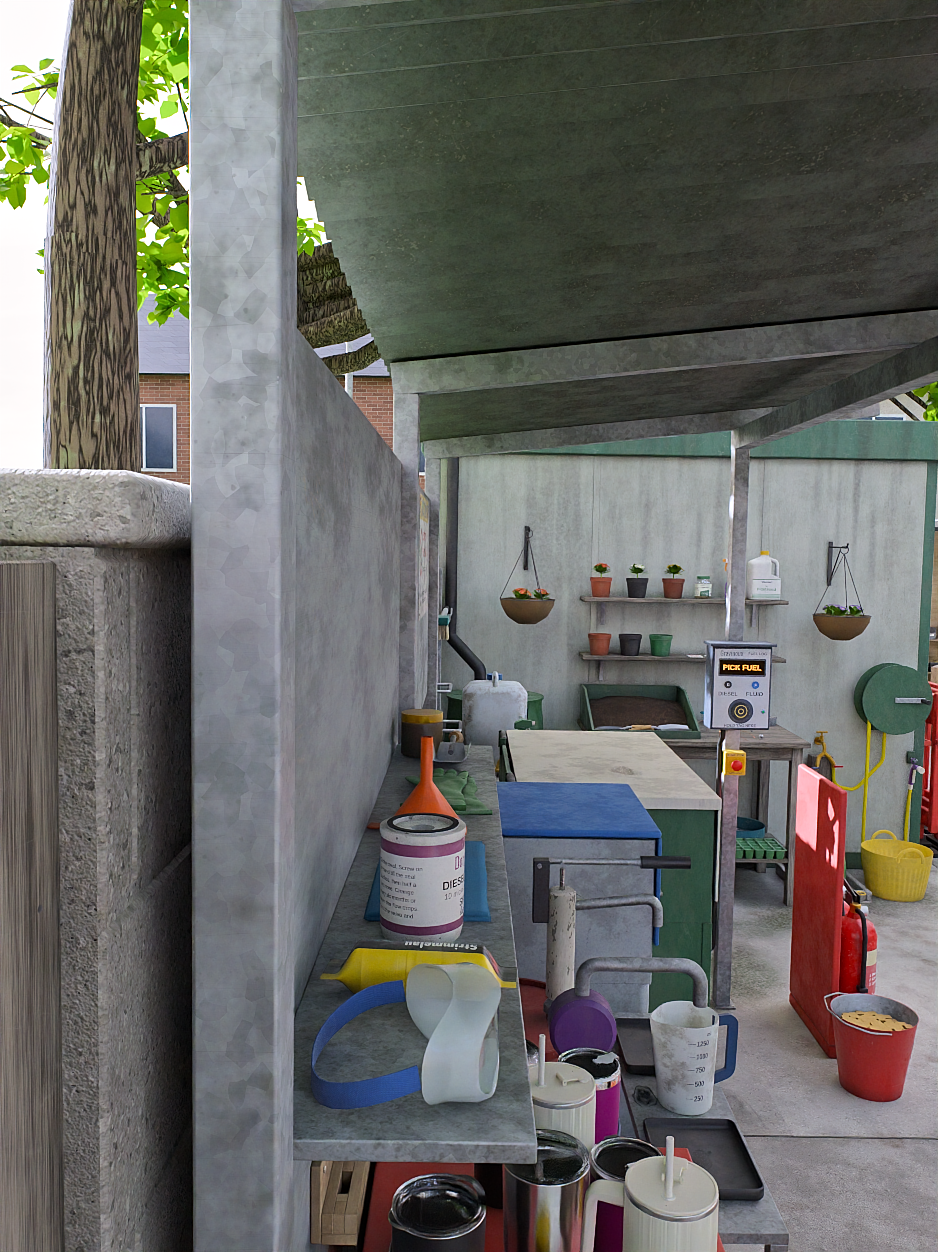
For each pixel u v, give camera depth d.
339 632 1.233
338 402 1.189
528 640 5.734
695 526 5.691
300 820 0.965
